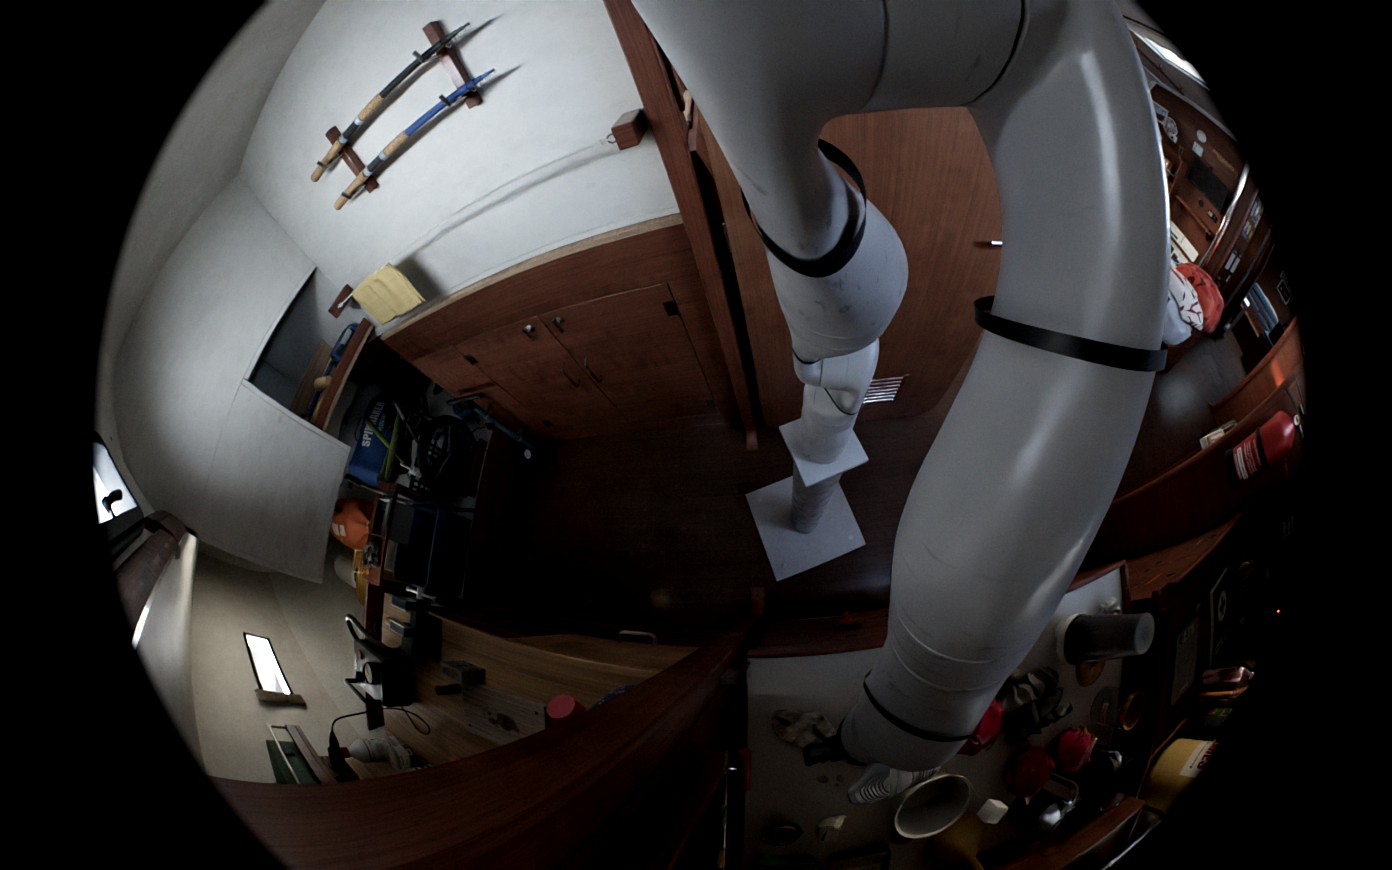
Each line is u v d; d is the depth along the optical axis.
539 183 0.623
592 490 1.662
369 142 0.380
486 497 1.569
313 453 0.663
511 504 1.741
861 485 1.371
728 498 1.490
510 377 1.295
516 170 0.581
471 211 0.652
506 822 0.050
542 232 0.748
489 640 0.558
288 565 0.488
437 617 0.598
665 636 1.016
